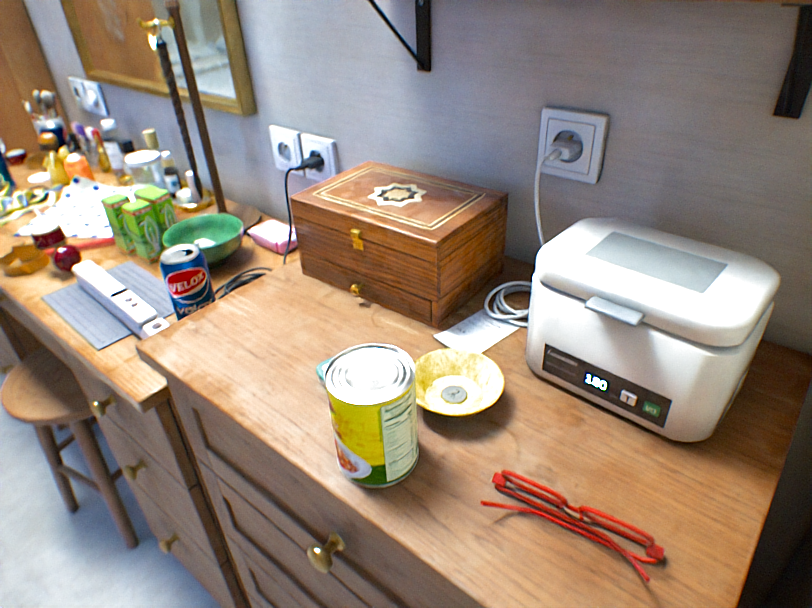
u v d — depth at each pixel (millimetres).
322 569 552
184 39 962
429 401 567
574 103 659
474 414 538
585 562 424
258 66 1000
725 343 445
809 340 610
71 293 951
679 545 432
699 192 614
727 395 483
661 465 496
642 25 575
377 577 571
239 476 700
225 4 945
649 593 402
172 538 1107
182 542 1100
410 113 825
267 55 971
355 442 460
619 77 613
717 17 531
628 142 639
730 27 528
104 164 1450
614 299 489
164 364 645
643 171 643
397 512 467
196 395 612
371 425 445
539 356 579
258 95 1038
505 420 549
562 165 693
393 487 488
